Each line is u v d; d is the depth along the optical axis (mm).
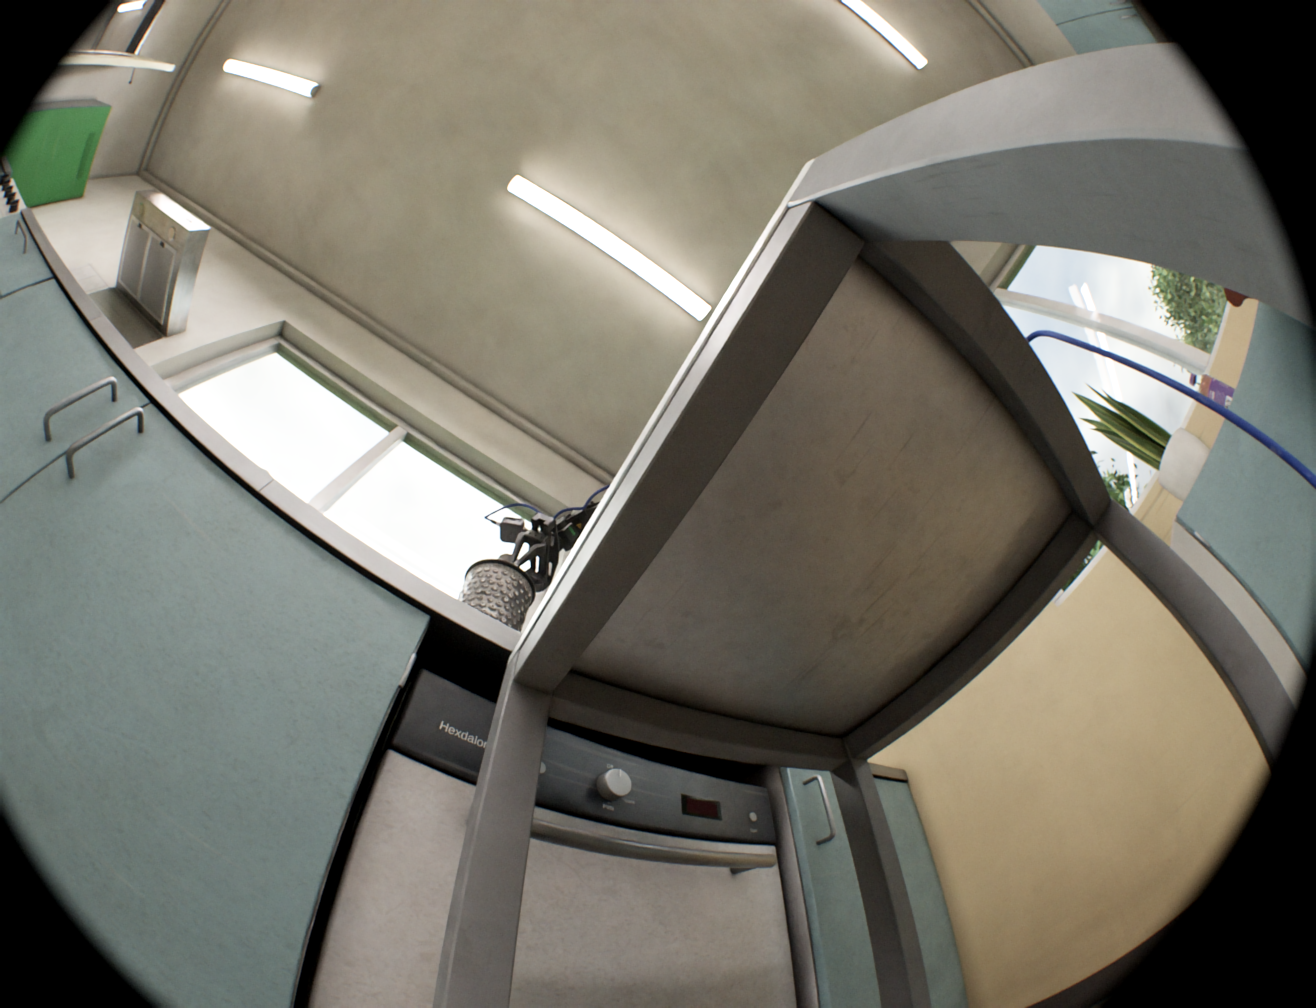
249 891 119
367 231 1831
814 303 191
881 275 213
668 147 1672
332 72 1283
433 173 1706
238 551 323
